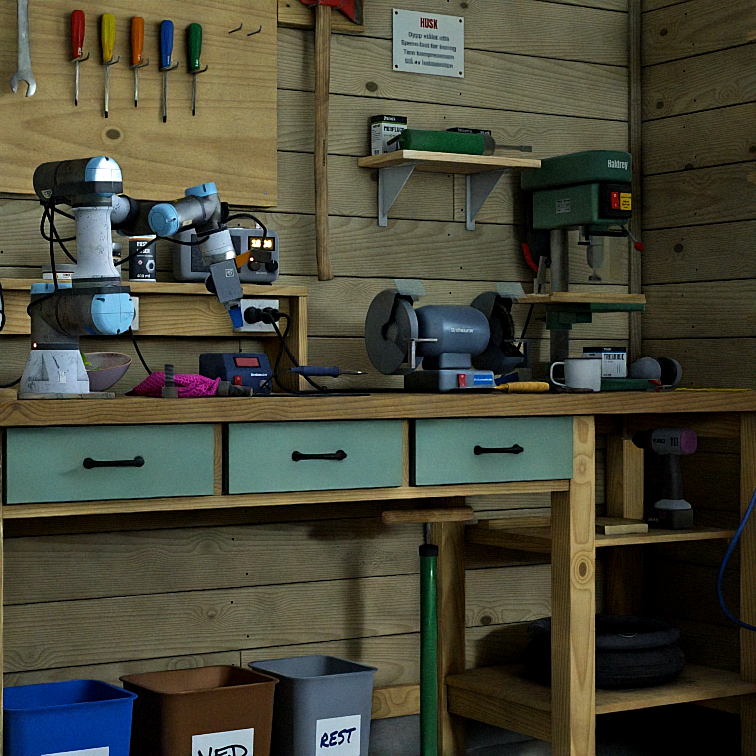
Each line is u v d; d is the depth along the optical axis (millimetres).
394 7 4239
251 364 3645
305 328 3917
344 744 3579
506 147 4215
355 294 4183
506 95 4420
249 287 3836
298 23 4063
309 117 4114
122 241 3861
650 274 4613
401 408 3518
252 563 4037
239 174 3982
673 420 4378
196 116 3923
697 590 4465
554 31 4500
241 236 3885
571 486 3801
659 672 4048
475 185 4334
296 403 3389
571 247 4533
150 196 3864
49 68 3737
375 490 3538
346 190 4169
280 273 4075
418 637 4284
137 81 3831
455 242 4338
